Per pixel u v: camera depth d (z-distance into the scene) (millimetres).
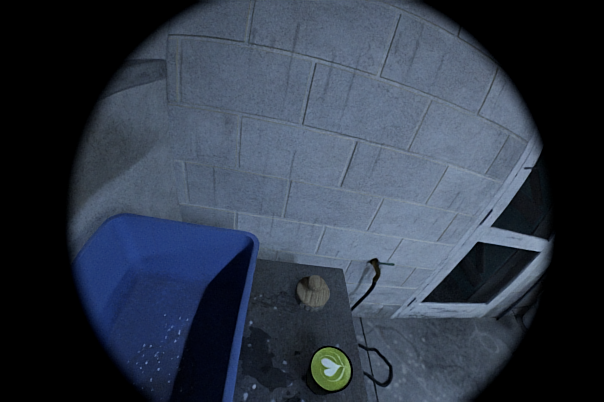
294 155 774
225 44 551
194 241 455
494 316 1797
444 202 934
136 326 417
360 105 676
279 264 664
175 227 431
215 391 369
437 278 1305
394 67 608
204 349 425
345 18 525
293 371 439
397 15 518
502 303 1641
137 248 457
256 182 835
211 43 546
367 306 1463
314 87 638
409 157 795
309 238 1035
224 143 734
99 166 401
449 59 587
